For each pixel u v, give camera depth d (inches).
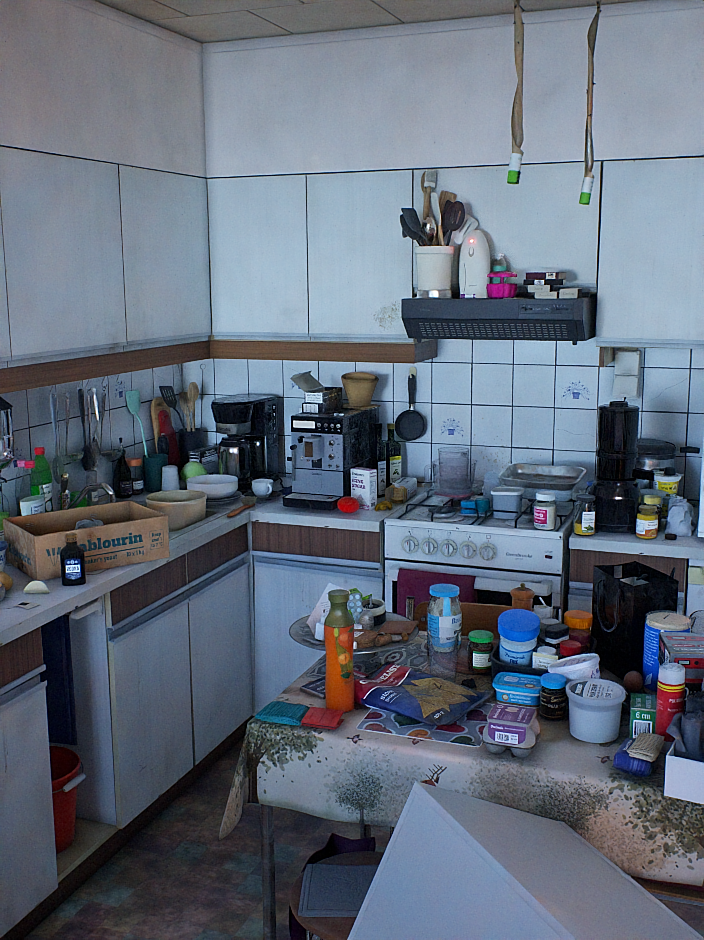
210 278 153.49
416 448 159.26
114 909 112.44
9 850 101.49
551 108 131.21
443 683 91.54
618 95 128.11
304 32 140.35
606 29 127.24
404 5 126.42
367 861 89.24
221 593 139.93
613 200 130.46
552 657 91.49
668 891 84.73
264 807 88.27
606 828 76.62
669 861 75.29
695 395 143.22
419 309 134.78
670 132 126.74
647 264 130.17
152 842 125.56
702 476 124.94
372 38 137.74
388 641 97.13
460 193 137.25
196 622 133.93
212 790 137.98
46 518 122.37
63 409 142.48
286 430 166.65
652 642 90.08
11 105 110.41
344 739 83.66
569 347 148.20
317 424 144.59
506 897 60.32
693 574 125.02
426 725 85.56
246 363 167.06
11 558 118.56
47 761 106.32
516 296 140.97
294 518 142.33
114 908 112.62
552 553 130.05
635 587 91.99
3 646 98.83
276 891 115.43
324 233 145.05
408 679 92.17
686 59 124.66
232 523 139.89
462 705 88.21
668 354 143.53
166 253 141.06
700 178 125.95
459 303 132.74
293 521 142.47
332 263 145.42
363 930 70.78
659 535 129.70
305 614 145.36
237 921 110.18
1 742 99.40
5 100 109.50
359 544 140.43
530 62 131.12
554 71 130.28
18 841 102.71
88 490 136.88
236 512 142.14
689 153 126.40
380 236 142.23
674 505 130.66
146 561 119.67
